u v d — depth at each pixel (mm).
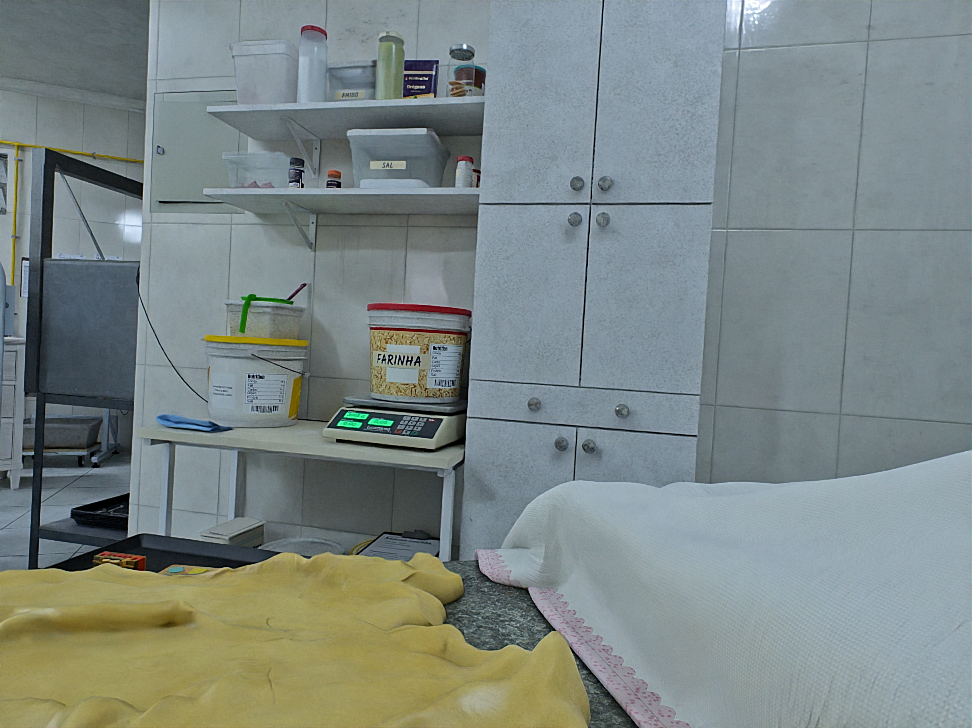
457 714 338
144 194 2206
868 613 285
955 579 278
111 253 5239
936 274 1639
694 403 1486
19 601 467
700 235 1480
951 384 1633
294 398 1896
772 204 1729
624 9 1517
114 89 5018
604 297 1533
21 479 4199
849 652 276
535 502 606
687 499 483
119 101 5184
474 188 1669
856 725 262
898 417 1662
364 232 2013
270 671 375
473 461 1614
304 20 2056
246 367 1782
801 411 1716
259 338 1779
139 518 2221
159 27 2185
